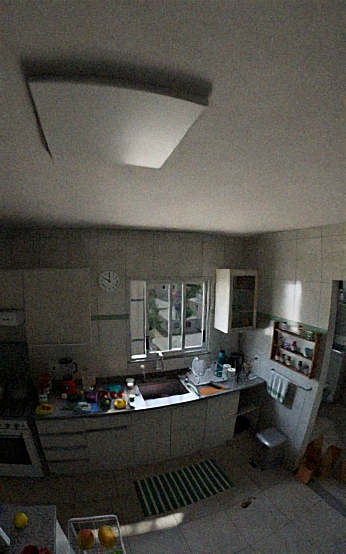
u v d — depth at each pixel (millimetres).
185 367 2677
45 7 156
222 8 183
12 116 420
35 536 564
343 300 3407
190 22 218
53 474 1715
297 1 135
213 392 2187
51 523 666
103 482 1766
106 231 2274
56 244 2125
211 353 2778
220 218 1750
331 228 1582
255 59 284
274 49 249
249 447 2272
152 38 255
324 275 1681
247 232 2360
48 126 468
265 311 2431
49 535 594
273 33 213
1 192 956
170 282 2560
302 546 875
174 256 2527
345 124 406
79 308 1952
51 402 1863
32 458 1579
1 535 456
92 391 2159
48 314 1866
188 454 2220
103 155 671
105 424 1831
